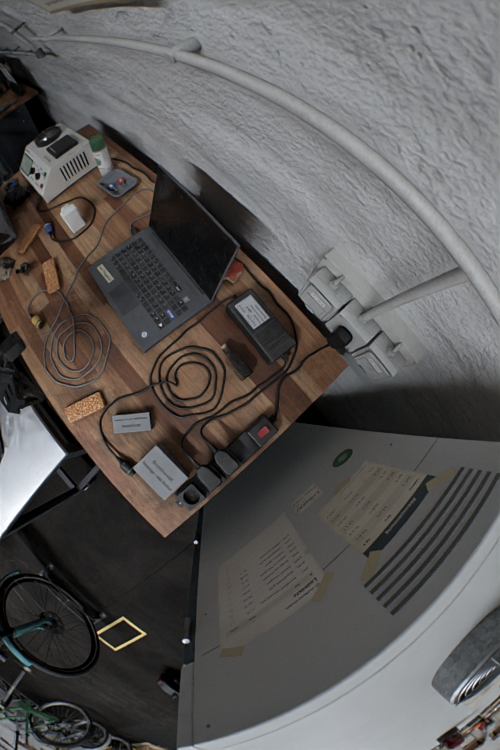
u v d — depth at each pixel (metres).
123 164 0.784
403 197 0.195
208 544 0.734
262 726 0.132
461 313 0.345
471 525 0.215
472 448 0.305
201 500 0.653
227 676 0.234
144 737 0.984
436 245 0.280
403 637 0.164
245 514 0.752
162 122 0.572
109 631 1.257
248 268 0.783
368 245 0.429
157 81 0.368
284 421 0.742
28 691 0.884
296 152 0.353
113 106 0.674
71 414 0.659
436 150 0.157
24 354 0.671
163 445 0.694
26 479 0.593
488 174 0.131
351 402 1.161
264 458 1.116
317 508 0.513
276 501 0.683
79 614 1.247
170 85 0.363
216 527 0.817
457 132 0.121
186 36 0.182
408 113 0.142
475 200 0.167
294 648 0.233
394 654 0.160
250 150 0.442
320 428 0.911
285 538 0.496
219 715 0.164
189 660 0.302
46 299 0.698
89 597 1.286
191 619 0.421
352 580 0.286
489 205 0.158
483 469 0.260
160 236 0.731
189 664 0.289
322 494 0.546
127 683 1.169
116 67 0.383
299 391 0.757
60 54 0.377
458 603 0.174
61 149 0.606
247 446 0.701
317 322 0.925
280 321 0.775
